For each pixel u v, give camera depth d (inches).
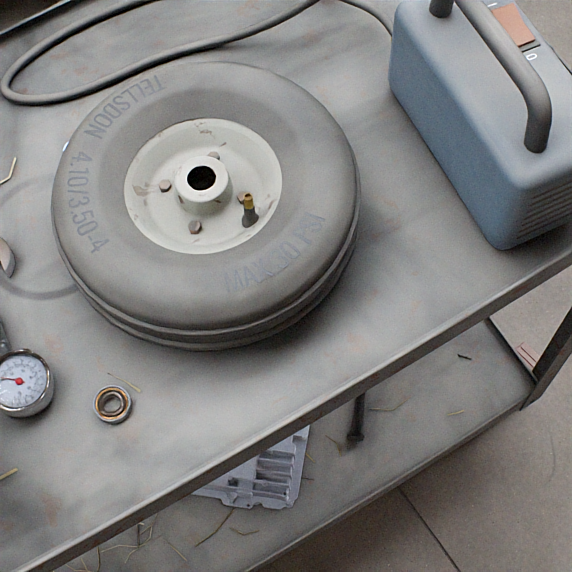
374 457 51.33
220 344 29.20
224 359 30.33
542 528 56.17
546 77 28.91
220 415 29.51
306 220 28.74
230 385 29.94
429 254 31.88
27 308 31.17
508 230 29.89
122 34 36.25
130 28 36.37
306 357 30.33
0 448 29.05
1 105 34.87
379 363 30.17
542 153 27.66
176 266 28.19
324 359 30.29
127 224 29.27
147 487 28.51
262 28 34.81
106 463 28.85
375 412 52.45
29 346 30.58
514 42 27.04
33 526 27.96
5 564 27.42
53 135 34.20
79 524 28.00
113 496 28.39
